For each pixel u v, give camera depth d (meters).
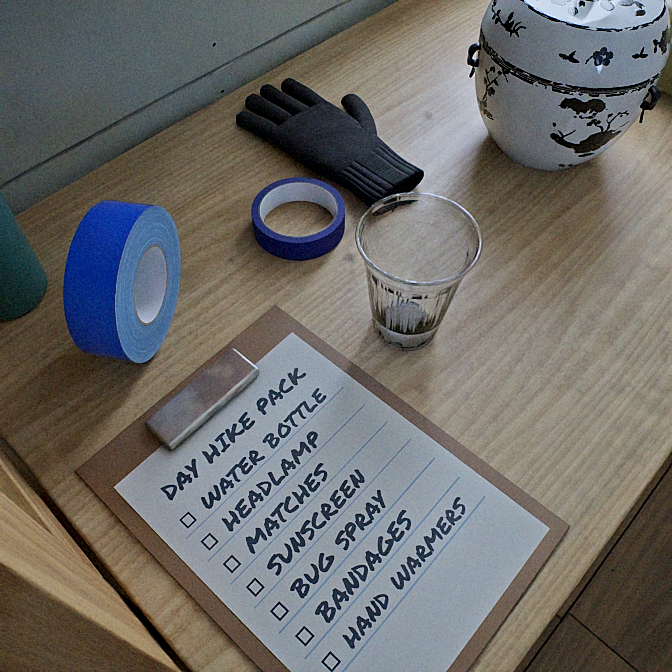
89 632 0.267
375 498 0.484
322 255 0.630
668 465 1.465
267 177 0.697
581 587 1.309
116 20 0.643
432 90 0.791
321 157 0.682
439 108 0.769
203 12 0.715
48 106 0.644
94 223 0.473
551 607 0.442
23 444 0.513
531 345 0.570
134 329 0.503
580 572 0.456
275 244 0.614
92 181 0.693
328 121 0.712
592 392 0.542
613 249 0.638
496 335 0.576
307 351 0.561
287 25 0.823
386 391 0.538
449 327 0.581
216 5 0.723
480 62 0.644
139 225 0.483
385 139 0.735
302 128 0.706
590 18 0.558
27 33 0.584
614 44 0.554
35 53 0.601
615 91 0.579
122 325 0.479
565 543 0.468
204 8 0.713
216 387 0.528
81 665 0.282
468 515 0.476
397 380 0.549
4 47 0.576
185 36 0.717
